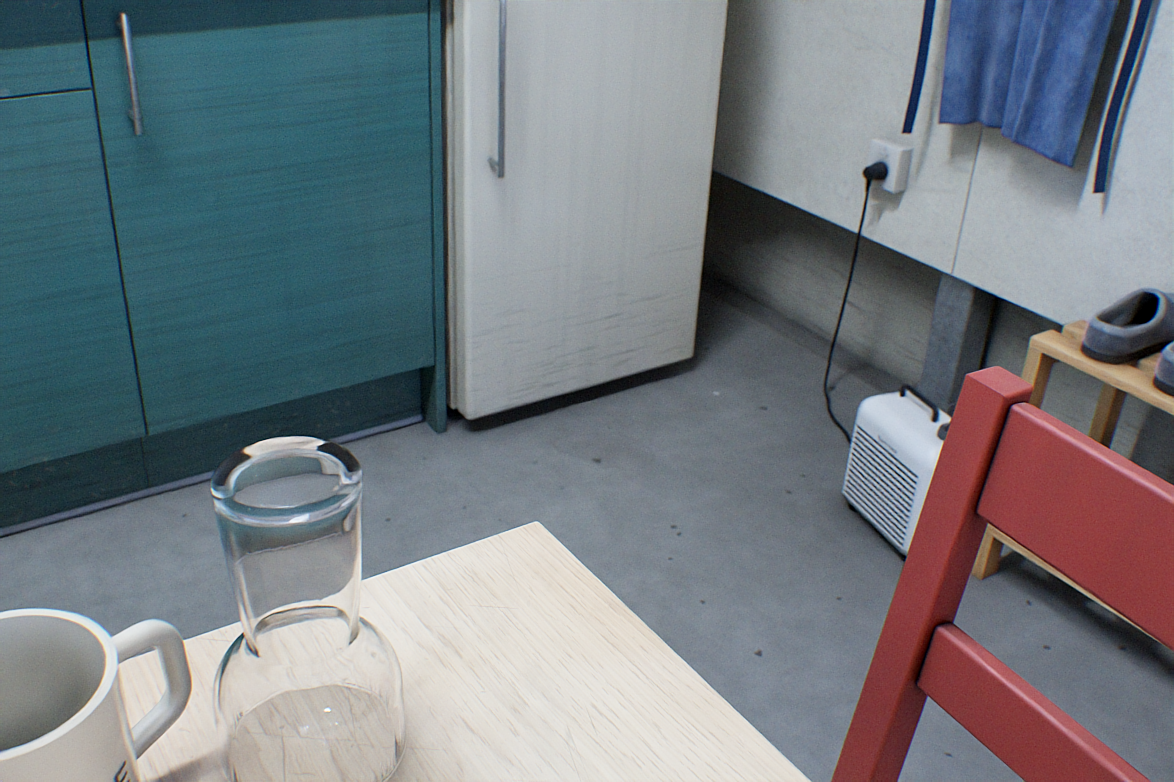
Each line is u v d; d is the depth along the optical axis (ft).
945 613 2.308
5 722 1.480
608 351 7.418
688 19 6.641
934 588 2.264
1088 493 1.956
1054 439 2.006
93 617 5.464
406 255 6.448
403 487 6.586
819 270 8.453
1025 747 2.125
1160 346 5.279
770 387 7.860
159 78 5.276
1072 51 5.607
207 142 5.535
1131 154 5.731
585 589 1.998
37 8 4.855
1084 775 2.014
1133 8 5.531
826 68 7.371
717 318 8.835
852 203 7.464
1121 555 1.910
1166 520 1.831
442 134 6.386
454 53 6.050
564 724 1.709
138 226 5.518
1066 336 5.511
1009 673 2.179
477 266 6.553
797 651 5.466
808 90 7.555
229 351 6.082
